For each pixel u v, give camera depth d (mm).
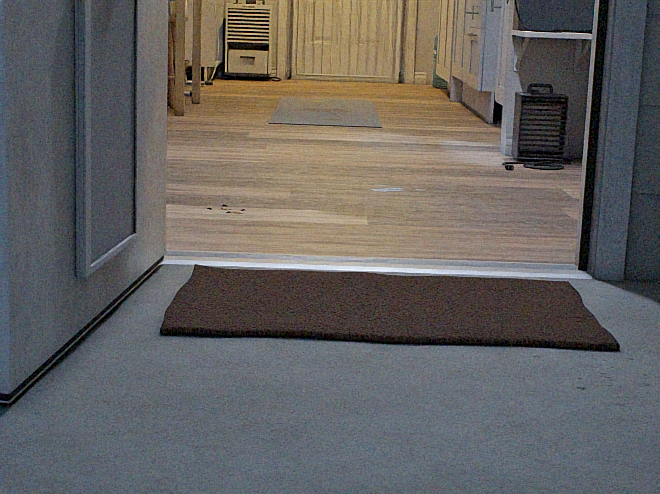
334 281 2336
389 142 4805
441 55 7622
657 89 2421
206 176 3709
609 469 1453
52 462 1410
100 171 1906
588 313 2147
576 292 2317
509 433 1564
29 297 1631
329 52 8457
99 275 1976
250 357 1853
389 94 7362
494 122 5811
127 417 1570
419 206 3303
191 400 1645
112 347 1878
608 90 2420
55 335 1756
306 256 2576
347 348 1921
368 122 5529
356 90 7594
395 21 8416
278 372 1783
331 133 5055
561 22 4265
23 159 1578
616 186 2442
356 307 2157
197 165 3943
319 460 1447
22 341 1612
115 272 2076
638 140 2443
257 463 1431
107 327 1990
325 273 2393
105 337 1931
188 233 2805
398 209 3241
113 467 1402
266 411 1613
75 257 1835
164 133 2398
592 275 2494
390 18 8412
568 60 4457
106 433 1510
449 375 1800
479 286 2341
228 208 3159
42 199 1664
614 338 1986
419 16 8306
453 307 2182
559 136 4316
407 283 2341
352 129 5246
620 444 1539
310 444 1499
